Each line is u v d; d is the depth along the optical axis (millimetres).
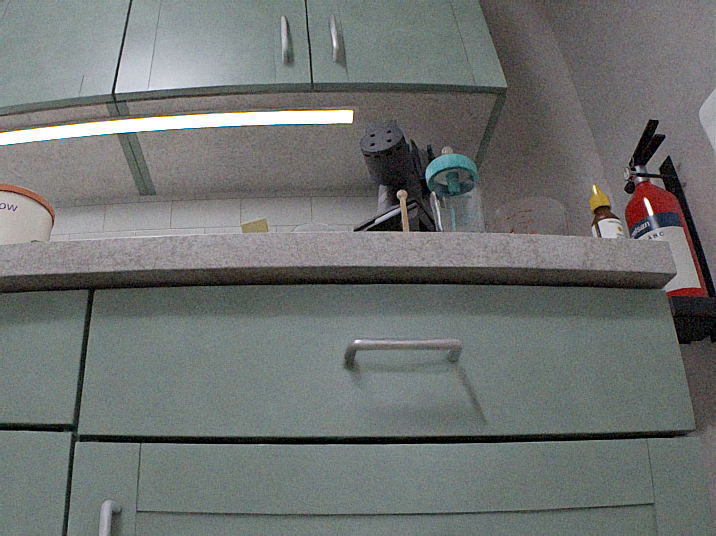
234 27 1093
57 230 1350
